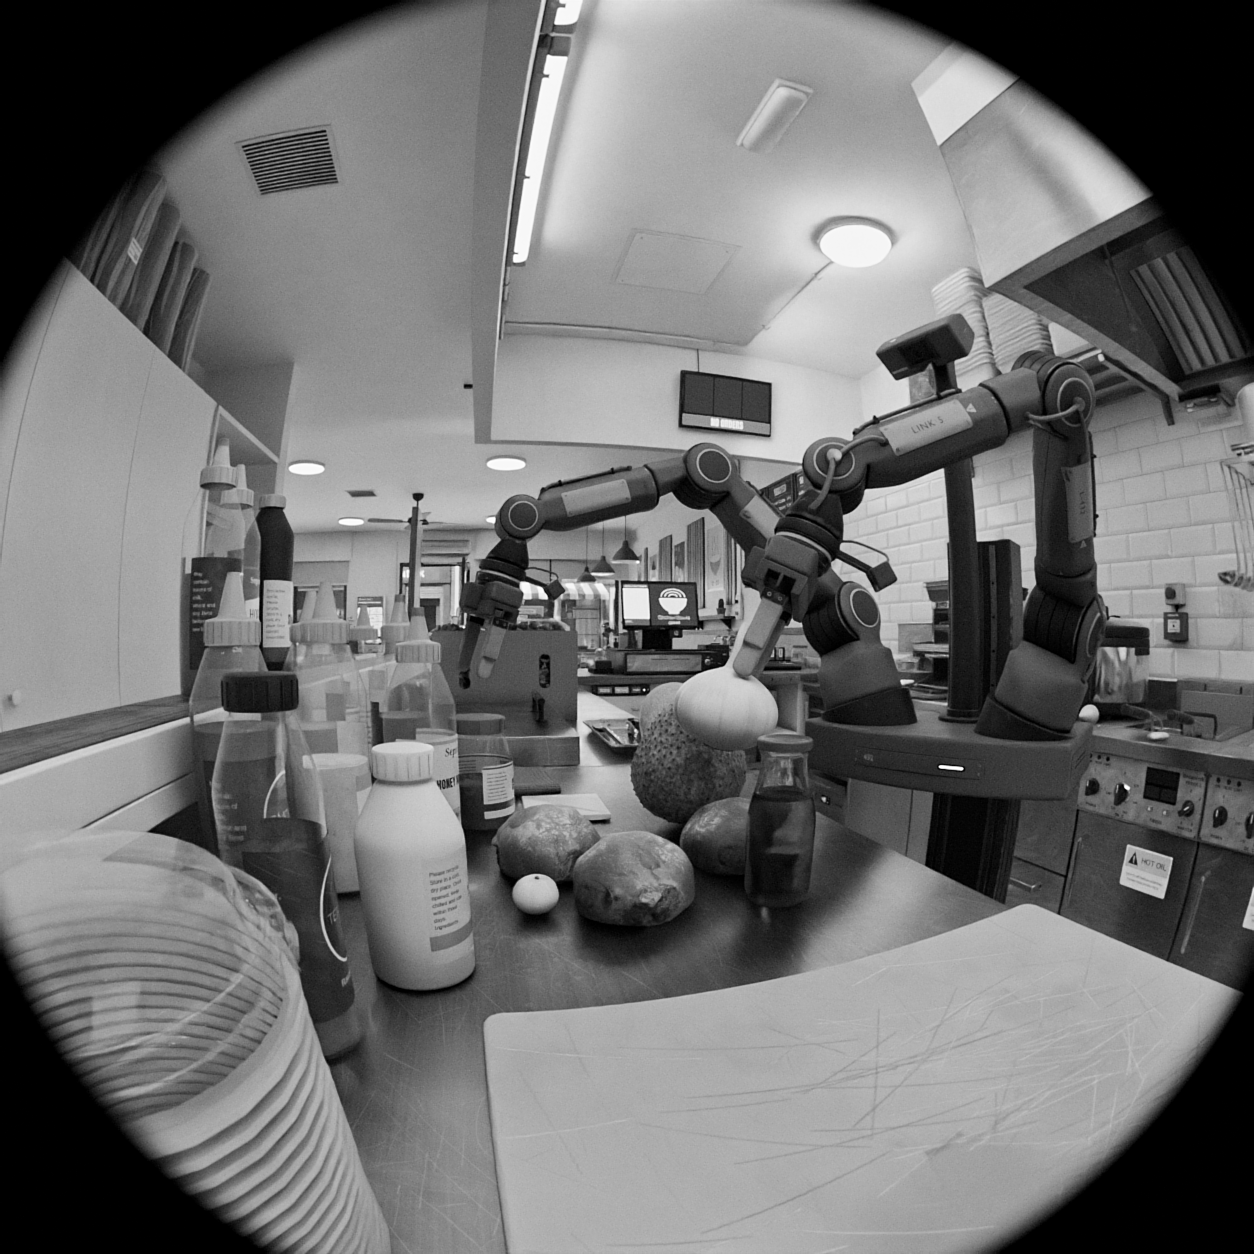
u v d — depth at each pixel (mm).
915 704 2122
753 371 3163
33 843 176
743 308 2598
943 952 335
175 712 417
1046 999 252
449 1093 241
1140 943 960
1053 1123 155
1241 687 1094
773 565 567
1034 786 704
